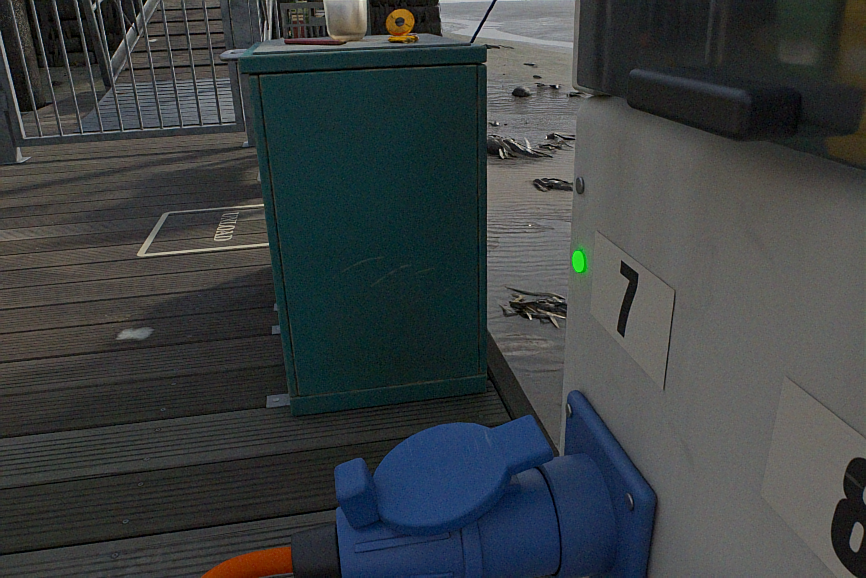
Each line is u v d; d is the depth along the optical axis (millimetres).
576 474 300
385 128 1026
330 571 284
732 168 199
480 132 1056
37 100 5532
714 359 216
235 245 2044
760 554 201
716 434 219
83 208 2482
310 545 286
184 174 2938
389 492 285
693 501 238
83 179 2914
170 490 1012
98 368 1365
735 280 201
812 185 169
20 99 5426
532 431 292
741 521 209
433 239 1109
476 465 284
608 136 278
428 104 1025
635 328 270
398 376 1194
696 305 224
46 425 1177
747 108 150
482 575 281
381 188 1060
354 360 1165
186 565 874
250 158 3209
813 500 175
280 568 287
